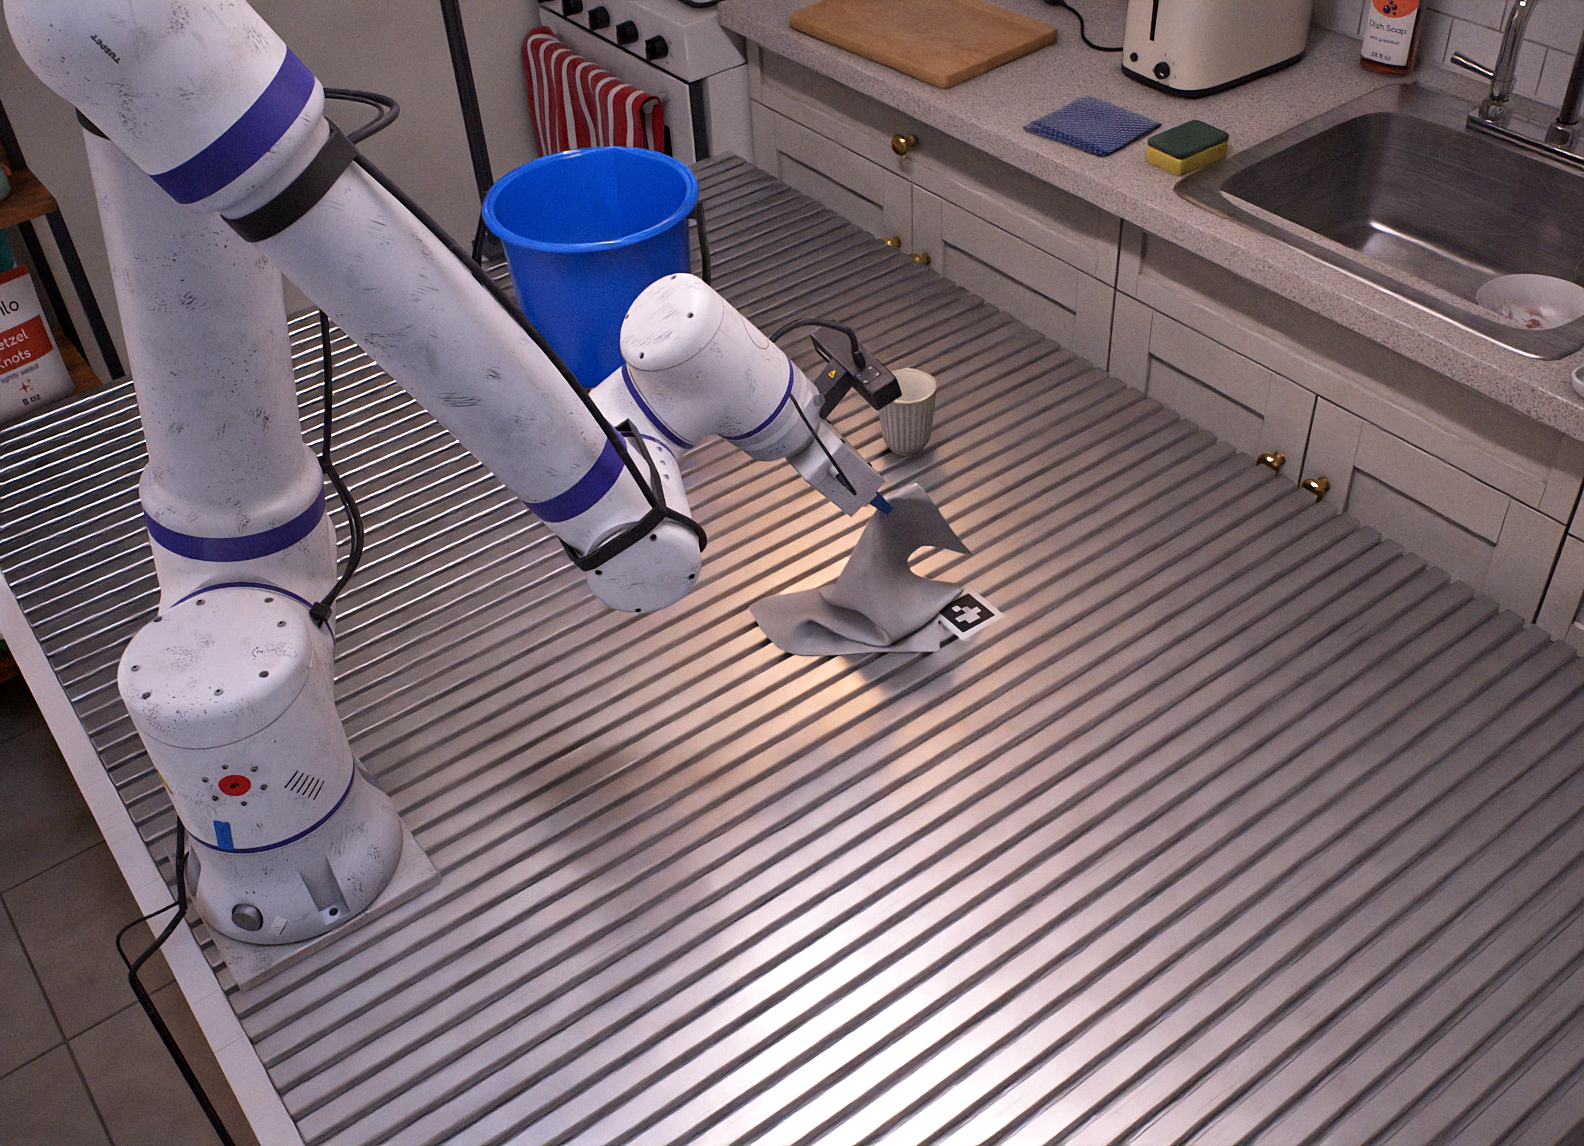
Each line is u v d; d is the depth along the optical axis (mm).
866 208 2590
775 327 2174
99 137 1127
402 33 2850
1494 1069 1258
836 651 1670
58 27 925
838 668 1652
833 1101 1270
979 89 2263
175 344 1227
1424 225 2182
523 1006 1354
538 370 1196
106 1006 2213
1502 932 1359
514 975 1379
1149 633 1668
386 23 2822
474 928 1420
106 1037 2174
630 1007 1348
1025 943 1384
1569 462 1696
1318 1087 1268
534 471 1222
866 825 1488
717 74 2654
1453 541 1888
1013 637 1674
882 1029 1318
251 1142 2040
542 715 1633
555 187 2042
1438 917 1373
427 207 3066
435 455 1996
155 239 1169
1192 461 1892
